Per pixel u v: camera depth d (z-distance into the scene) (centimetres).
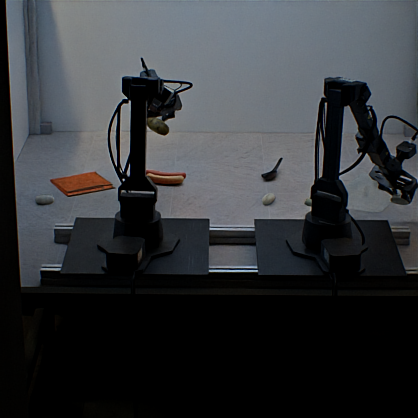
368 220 339.1
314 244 316.5
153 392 425.4
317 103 424.5
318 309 311.1
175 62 419.6
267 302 310.5
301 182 381.1
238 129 428.3
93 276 309.2
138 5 412.3
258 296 309.9
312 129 428.1
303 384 431.2
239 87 422.7
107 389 427.1
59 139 420.4
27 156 403.4
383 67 419.5
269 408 415.6
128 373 438.0
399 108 424.9
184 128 428.4
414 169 393.2
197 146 413.8
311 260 313.1
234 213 356.2
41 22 414.7
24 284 309.5
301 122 427.2
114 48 417.9
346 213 321.8
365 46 416.8
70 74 421.5
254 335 466.4
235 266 310.9
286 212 357.1
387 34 415.1
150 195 317.1
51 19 414.3
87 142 417.4
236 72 420.7
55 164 395.9
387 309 310.9
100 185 375.4
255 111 425.8
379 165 333.4
